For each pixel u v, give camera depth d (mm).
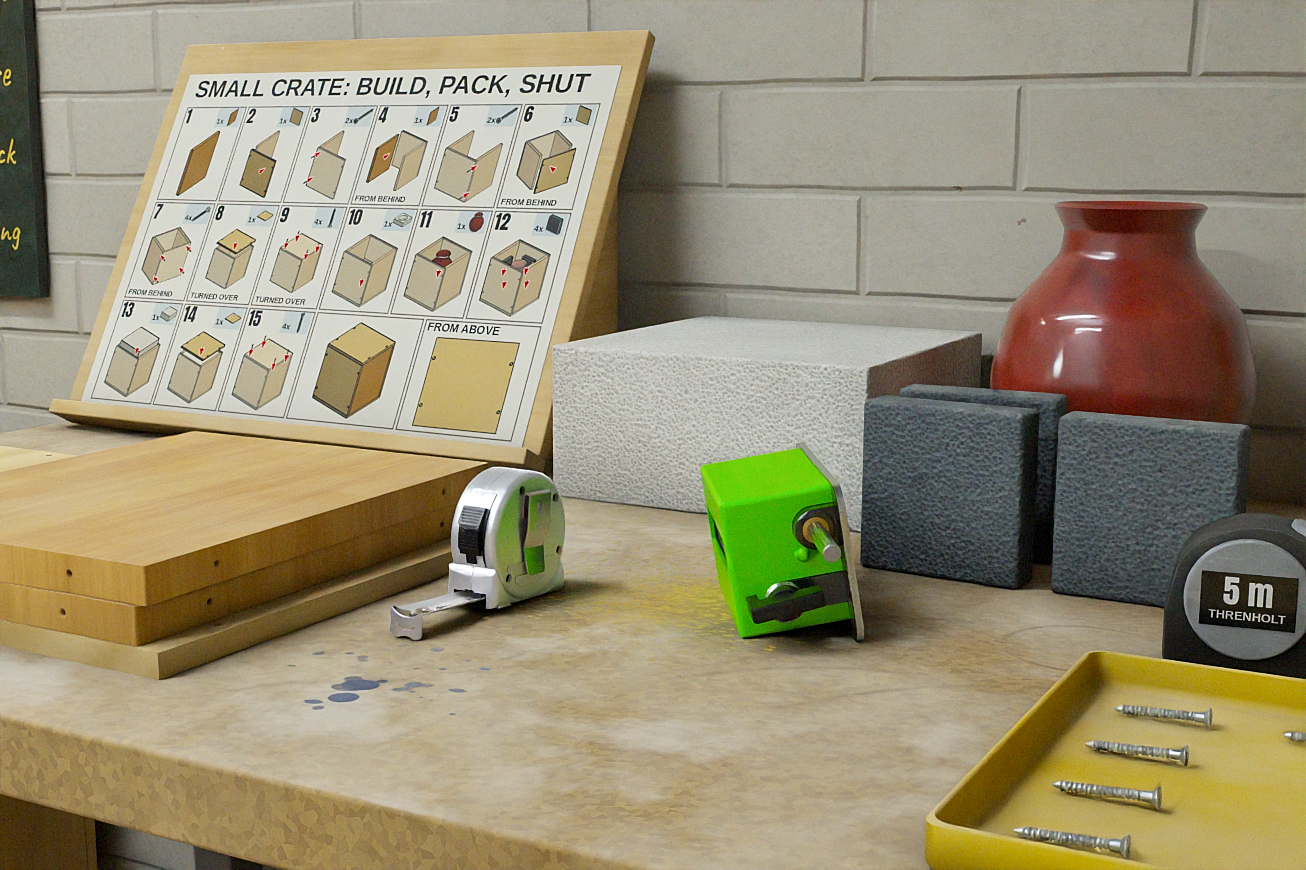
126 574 722
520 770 616
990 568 871
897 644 773
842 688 710
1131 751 619
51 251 1596
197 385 1299
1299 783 597
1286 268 1071
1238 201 1079
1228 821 564
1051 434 905
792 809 581
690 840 555
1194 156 1088
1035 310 992
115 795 649
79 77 1545
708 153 1253
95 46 1530
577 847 550
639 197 1286
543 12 1302
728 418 1022
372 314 1248
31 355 1631
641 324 1302
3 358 1650
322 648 763
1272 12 1052
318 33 1408
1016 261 1154
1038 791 590
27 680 716
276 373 1269
